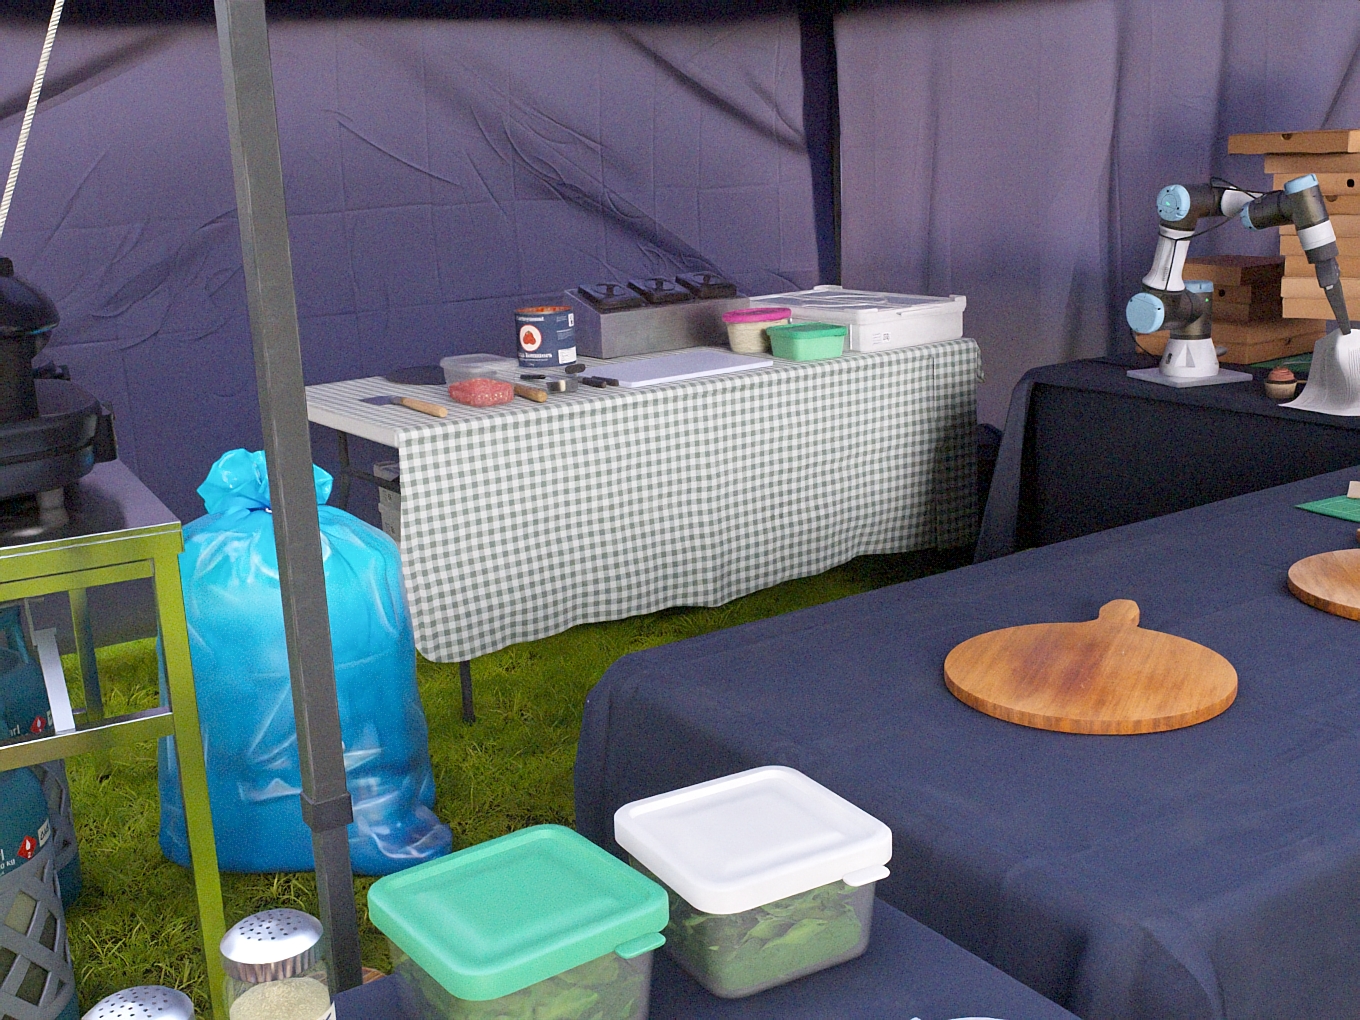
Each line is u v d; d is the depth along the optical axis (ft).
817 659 5.591
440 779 10.541
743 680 5.409
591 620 11.846
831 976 3.487
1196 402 10.545
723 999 3.413
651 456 11.864
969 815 4.269
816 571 13.079
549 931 3.164
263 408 3.938
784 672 5.471
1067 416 11.647
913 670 5.430
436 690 12.294
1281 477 10.084
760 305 14.170
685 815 3.659
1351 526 7.047
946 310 13.652
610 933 3.145
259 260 3.802
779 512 12.752
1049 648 5.433
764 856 3.435
